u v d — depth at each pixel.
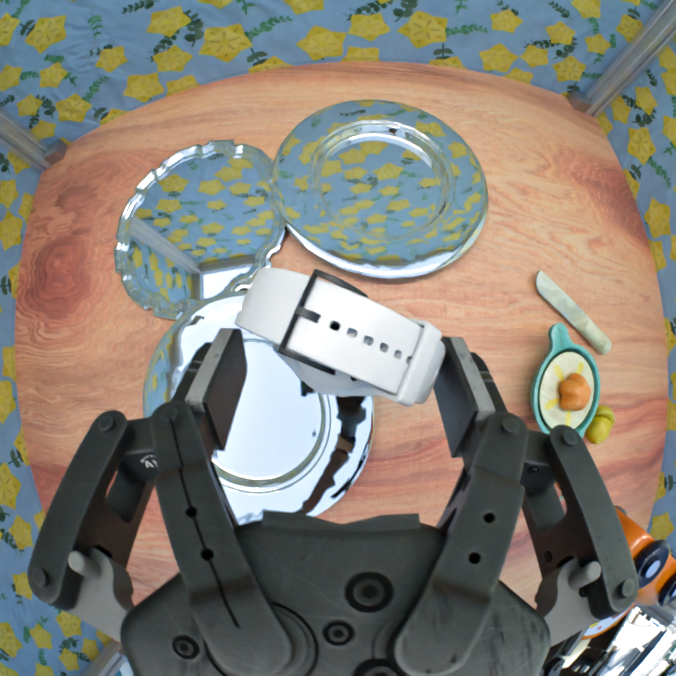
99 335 0.356
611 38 0.165
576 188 0.377
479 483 0.056
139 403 0.351
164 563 0.337
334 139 0.358
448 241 0.342
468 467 0.083
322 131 0.351
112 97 0.322
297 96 0.379
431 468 0.350
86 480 0.053
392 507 0.347
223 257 0.361
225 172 0.369
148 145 0.374
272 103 0.378
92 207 0.367
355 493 0.348
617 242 0.372
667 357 0.362
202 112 0.377
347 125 0.353
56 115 0.282
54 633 0.174
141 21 0.191
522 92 0.389
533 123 0.383
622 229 0.374
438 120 0.353
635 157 0.332
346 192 0.368
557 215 0.372
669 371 0.356
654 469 0.349
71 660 0.155
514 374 0.358
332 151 0.371
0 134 0.198
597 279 0.367
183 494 0.051
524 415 0.355
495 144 0.378
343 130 0.355
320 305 0.083
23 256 0.362
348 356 0.082
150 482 0.077
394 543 0.052
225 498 0.070
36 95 0.202
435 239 0.343
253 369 0.354
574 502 0.055
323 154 0.365
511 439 0.071
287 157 0.347
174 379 0.331
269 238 0.363
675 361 0.339
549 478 0.071
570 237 0.370
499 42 0.301
